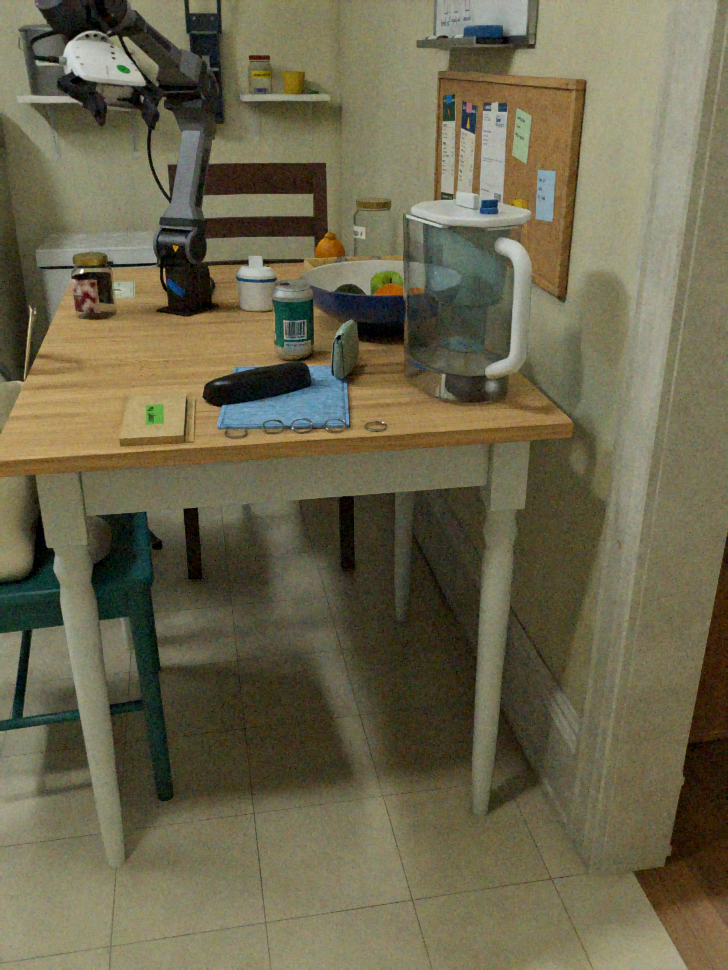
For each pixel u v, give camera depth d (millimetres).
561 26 1408
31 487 1434
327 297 1564
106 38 1401
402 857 1539
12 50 3106
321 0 3214
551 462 1582
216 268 2177
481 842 1569
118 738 1804
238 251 3514
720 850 1555
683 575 1280
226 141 3346
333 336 1651
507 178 1656
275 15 3207
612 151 1273
